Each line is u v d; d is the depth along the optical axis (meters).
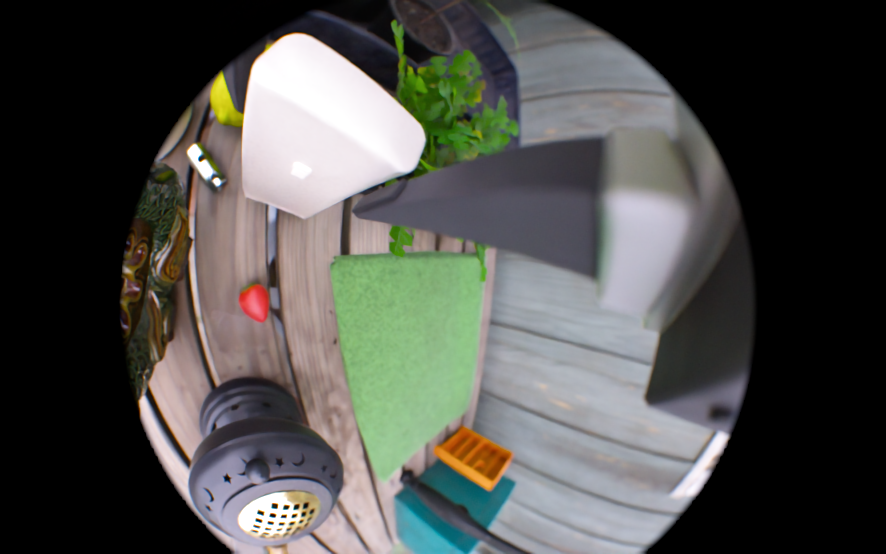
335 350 0.196
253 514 0.052
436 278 0.291
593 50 0.180
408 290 0.254
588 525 0.335
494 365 0.516
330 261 0.175
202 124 0.057
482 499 0.323
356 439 0.233
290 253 0.145
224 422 0.094
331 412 0.200
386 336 0.240
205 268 0.094
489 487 0.314
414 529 0.297
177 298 0.078
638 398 0.289
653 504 0.216
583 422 0.371
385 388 0.254
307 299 0.165
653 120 0.177
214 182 0.076
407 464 0.336
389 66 0.124
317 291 0.171
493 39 0.196
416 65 0.119
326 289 0.178
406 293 0.252
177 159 0.051
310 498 0.083
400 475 0.325
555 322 0.401
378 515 0.295
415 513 0.286
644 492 0.245
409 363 0.281
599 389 0.347
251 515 0.051
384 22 0.077
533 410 0.455
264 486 0.063
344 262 0.183
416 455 0.353
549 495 0.428
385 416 0.262
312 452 0.096
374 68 0.125
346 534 0.233
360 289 0.202
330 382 0.196
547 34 0.218
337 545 0.216
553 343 0.402
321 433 0.192
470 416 0.518
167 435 0.061
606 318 0.330
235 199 0.100
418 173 0.129
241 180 0.099
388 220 0.063
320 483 0.090
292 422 0.105
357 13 0.081
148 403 0.051
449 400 0.388
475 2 0.263
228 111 0.054
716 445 0.129
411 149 0.056
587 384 0.364
